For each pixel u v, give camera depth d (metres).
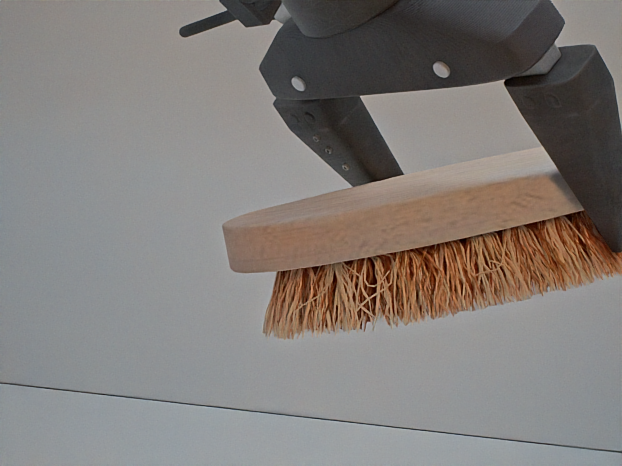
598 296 1.145
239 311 1.191
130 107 1.179
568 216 0.520
